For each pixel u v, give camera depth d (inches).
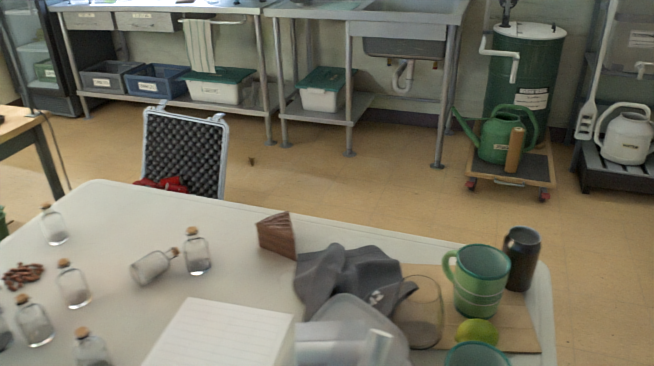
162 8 113.32
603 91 109.49
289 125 134.28
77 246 40.92
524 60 95.95
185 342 31.31
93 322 33.08
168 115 88.74
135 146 125.43
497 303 31.29
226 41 139.56
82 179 110.65
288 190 103.03
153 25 116.92
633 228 86.69
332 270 34.23
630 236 84.64
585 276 76.16
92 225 43.68
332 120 113.09
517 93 99.74
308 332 26.18
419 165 110.94
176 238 41.51
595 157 97.87
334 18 99.51
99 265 38.60
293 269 37.38
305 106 118.47
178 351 30.67
